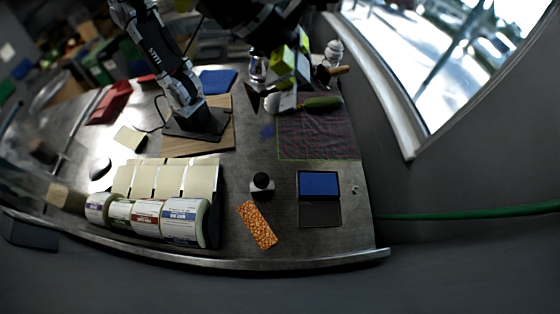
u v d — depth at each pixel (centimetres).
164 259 28.8
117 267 20.1
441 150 47.4
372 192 98.6
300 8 14.5
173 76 32.3
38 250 10.3
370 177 101.6
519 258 5.9
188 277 25.7
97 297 8.4
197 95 38.8
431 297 9.3
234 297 17.9
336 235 38.1
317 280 26.7
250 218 38.1
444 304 7.3
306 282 25.9
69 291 6.8
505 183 22.0
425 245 42.1
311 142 49.2
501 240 13.7
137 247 29.2
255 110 25.5
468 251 17.6
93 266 15.9
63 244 20.0
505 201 21.5
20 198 32.6
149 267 27.1
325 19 153.7
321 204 41.1
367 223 39.3
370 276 23.4
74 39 106.6
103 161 42.3
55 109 60.1
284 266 29.8
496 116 23.9
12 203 25.7
